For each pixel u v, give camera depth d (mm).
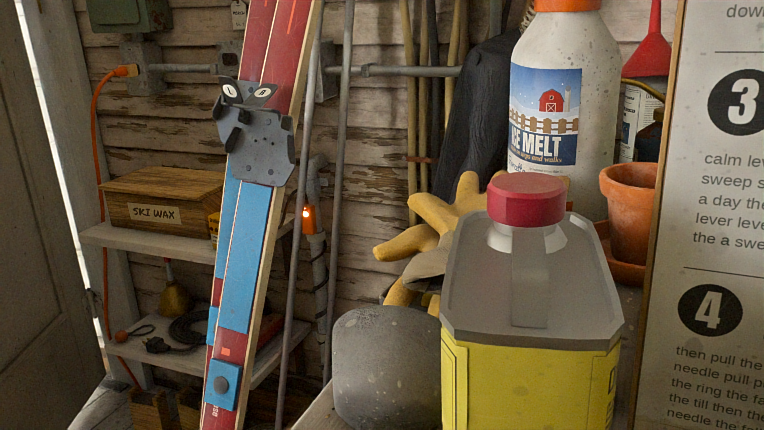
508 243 264
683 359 304
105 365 1744
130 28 1187
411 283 447
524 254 219
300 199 1010
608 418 212
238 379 729
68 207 1735
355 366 365
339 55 1107
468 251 266
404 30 1017
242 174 736
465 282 239
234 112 799
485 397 209
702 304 291
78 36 1329
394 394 352
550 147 648
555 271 244
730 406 302
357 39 1076
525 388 204
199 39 1211
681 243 285
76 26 1322
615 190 549
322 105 1154
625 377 430
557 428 207
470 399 211
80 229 1515
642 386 319
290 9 734
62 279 1465
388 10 1040
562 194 259
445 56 1028
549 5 632
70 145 1424
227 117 804
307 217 1160
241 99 753
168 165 1366
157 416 1410
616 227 573
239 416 738
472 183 616
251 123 735
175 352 1263
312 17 728
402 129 1109
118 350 1289
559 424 207
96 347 1615
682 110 266
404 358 364
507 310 218
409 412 357
